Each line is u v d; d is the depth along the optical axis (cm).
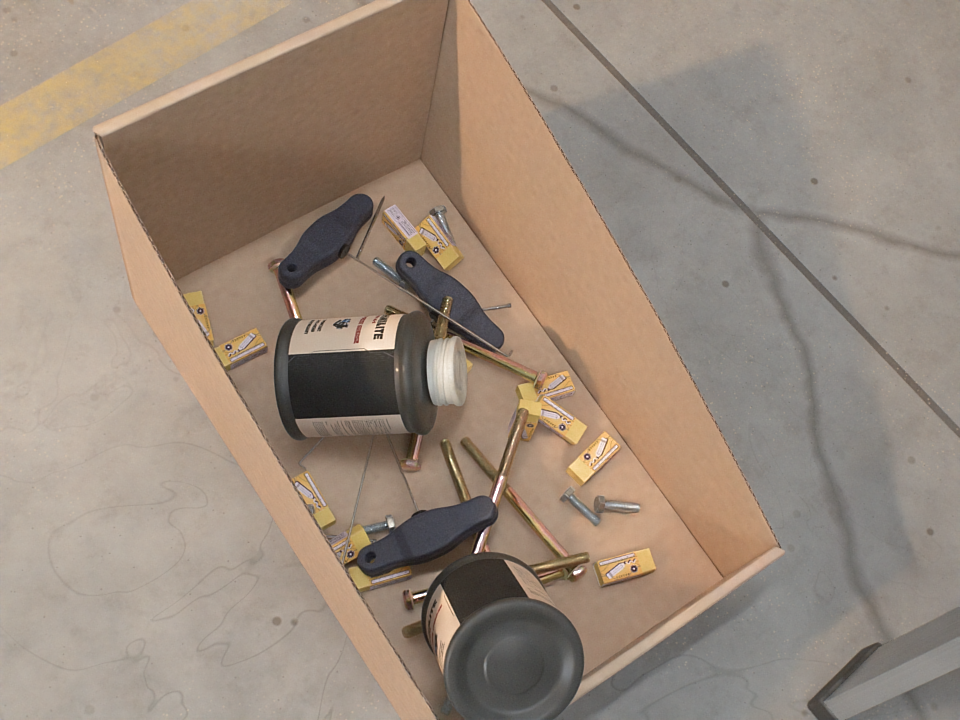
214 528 95.7
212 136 87.5
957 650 85.0
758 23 122.0
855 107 120.1
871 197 116.6
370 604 95.3
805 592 101.4
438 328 101.4
